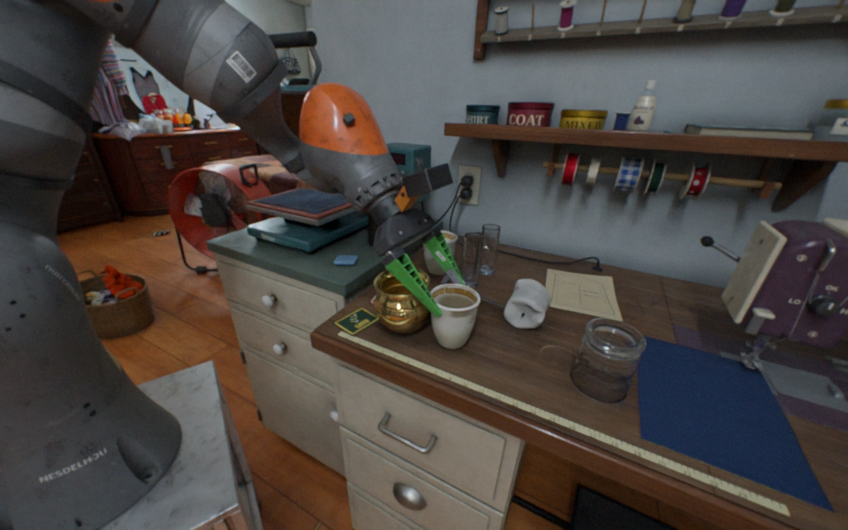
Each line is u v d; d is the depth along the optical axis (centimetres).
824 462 40.6
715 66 67.4
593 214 88.7
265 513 102.3
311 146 51.8
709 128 62.4
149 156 330.3
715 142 61.4
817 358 57.6
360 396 64.3
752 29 63.2
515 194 96.5
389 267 51.7
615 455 41.0
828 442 43.1
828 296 42.9
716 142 61.3
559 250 96.7
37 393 40.7
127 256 264.6
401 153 85.8
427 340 60.0
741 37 64.3
